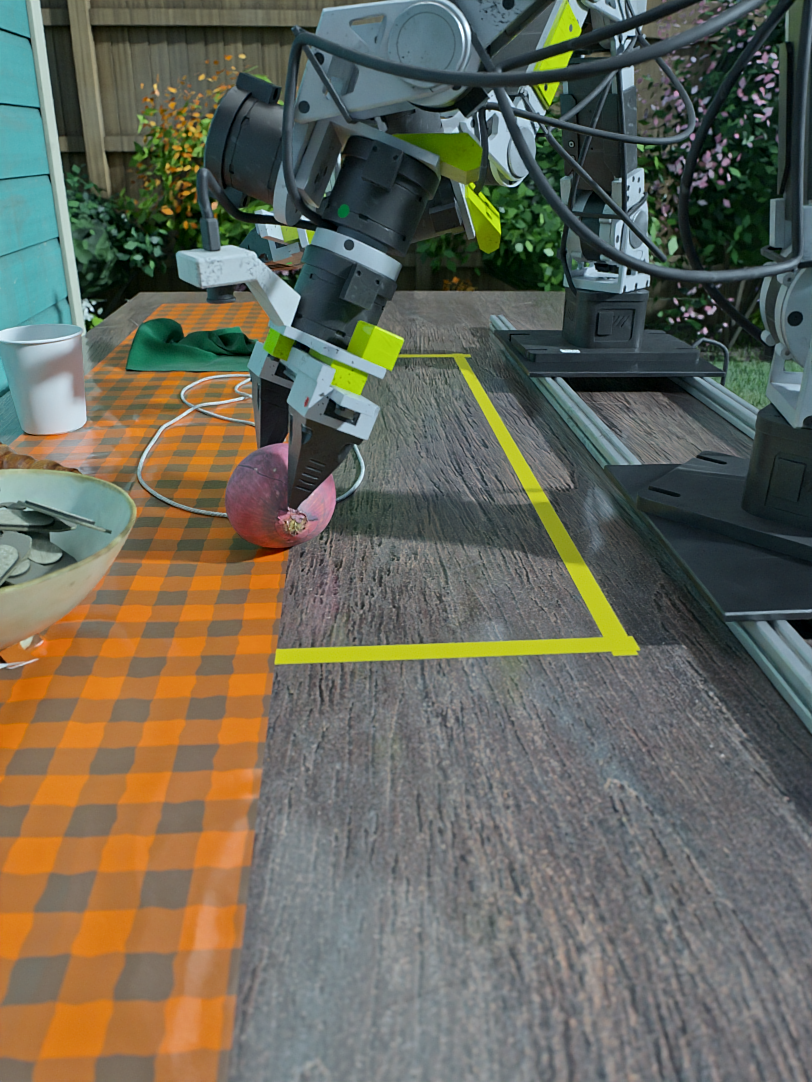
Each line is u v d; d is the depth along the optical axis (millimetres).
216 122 473
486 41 433
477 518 614
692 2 399
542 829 335
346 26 434
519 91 693
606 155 861
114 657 439
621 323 962
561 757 375
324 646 456
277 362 561
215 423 798
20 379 739
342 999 266
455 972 276
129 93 4370
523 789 356
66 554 464
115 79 4339
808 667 413
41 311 1558
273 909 298
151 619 476
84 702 403
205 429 778
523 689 422
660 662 446
